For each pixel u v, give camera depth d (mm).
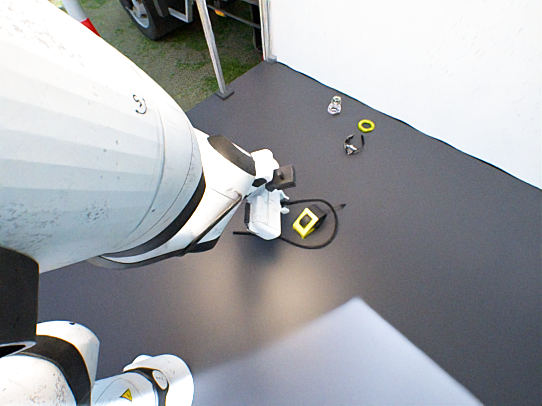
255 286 611
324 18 814
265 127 893
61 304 622
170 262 658
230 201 345
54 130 61
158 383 420
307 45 937
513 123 637
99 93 75
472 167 743
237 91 1012
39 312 616
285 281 612
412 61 710
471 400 473
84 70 71
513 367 494
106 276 651
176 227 169
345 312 567
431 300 567
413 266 608
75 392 241
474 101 668
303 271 621
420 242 637
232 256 654
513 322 533
